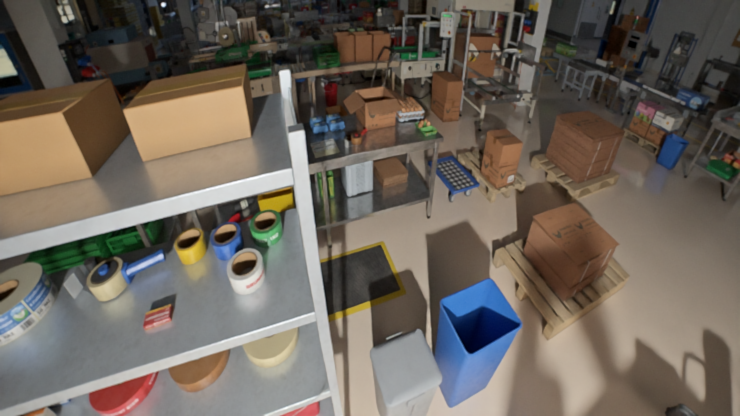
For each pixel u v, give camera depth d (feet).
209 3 15.272
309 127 9.138
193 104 1.825
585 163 11.143
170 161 1.853
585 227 7.799
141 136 1.766
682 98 16.018
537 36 17.137
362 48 16.232
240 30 14.755
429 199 10.008
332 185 9.513
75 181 1.662
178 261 2.815
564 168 12.122
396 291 8.150
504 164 10.673
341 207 9.440
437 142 8.872
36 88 9.593
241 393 3.134
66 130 1.517
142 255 2.843
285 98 2.779
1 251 1.276
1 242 1.258
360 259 8.961
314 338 3.711
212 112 1.903
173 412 2.904
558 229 7.698
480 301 6.074
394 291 8.151
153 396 2.997
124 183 1.655
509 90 16.048
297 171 1.823
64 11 38.184
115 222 1.480
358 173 9.586
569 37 43.698
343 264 8.794
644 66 31.616
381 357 4.974
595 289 7.662
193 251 2.754
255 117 2.372
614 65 30.194
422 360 4.947
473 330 6.529
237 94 1.921
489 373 5.731
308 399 3.158
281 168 1.799
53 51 8.699
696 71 28.534
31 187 1.572
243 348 3.533
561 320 7.018
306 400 3.149
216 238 2.915
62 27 8.795
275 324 2.393
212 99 1.864
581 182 11.694
